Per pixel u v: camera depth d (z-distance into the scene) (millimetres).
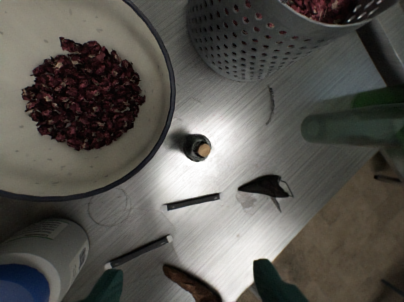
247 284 348
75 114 252
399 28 360
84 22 221
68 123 262
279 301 91
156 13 282
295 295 93
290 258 1407
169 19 287
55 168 221
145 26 194
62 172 220
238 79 303
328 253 1483
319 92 356
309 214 369
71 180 212
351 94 373
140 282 303
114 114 259
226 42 220
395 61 372
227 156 323
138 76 248
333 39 183
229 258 336
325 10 220
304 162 359
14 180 188
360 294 1574
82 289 284
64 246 228
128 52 239
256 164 336
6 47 211
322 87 357
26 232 228
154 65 226
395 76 388
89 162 238
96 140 249
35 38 221
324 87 358
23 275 185
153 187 298
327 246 1477
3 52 211
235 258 339
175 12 288
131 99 255
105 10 207
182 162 306
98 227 283
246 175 333
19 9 199
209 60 281
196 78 302
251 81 324
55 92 237
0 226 257
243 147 328
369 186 1533
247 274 346
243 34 194
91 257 284
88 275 285
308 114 354
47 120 233
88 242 278
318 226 1447
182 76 297
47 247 212
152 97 245
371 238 1569
